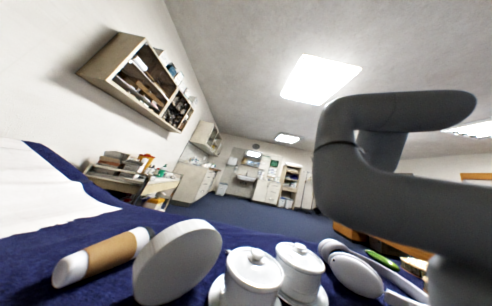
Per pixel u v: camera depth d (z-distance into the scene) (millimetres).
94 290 177
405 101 175
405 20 899
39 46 593
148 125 1365
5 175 342
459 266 98
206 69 1712
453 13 826
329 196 117
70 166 538
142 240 241
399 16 886
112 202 472
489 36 896
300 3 918
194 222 228
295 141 3736
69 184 430
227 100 2358
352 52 1165
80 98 787
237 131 3983
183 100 1592
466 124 1730
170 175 1403
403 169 3508
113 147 1089
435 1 793
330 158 135
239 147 4364
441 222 82
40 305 150
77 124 816
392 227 92
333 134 155
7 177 341
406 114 177
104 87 820
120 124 1077
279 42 1203
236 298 168
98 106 888
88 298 166
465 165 2567
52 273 188
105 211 398
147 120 1330
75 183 448
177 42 1345
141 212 443
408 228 88
